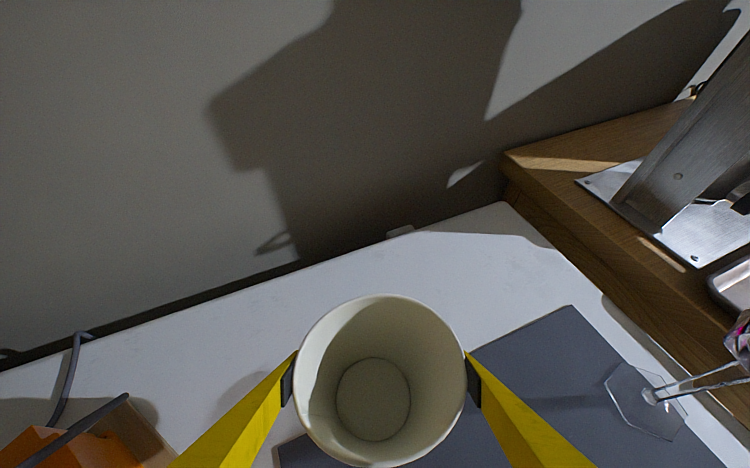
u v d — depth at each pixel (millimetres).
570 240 576
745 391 396
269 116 382
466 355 162
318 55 353
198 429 328
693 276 413
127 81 300
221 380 361
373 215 610
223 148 388
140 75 301
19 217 350
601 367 361
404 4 351
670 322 455
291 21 319
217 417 336
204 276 542
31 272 405
